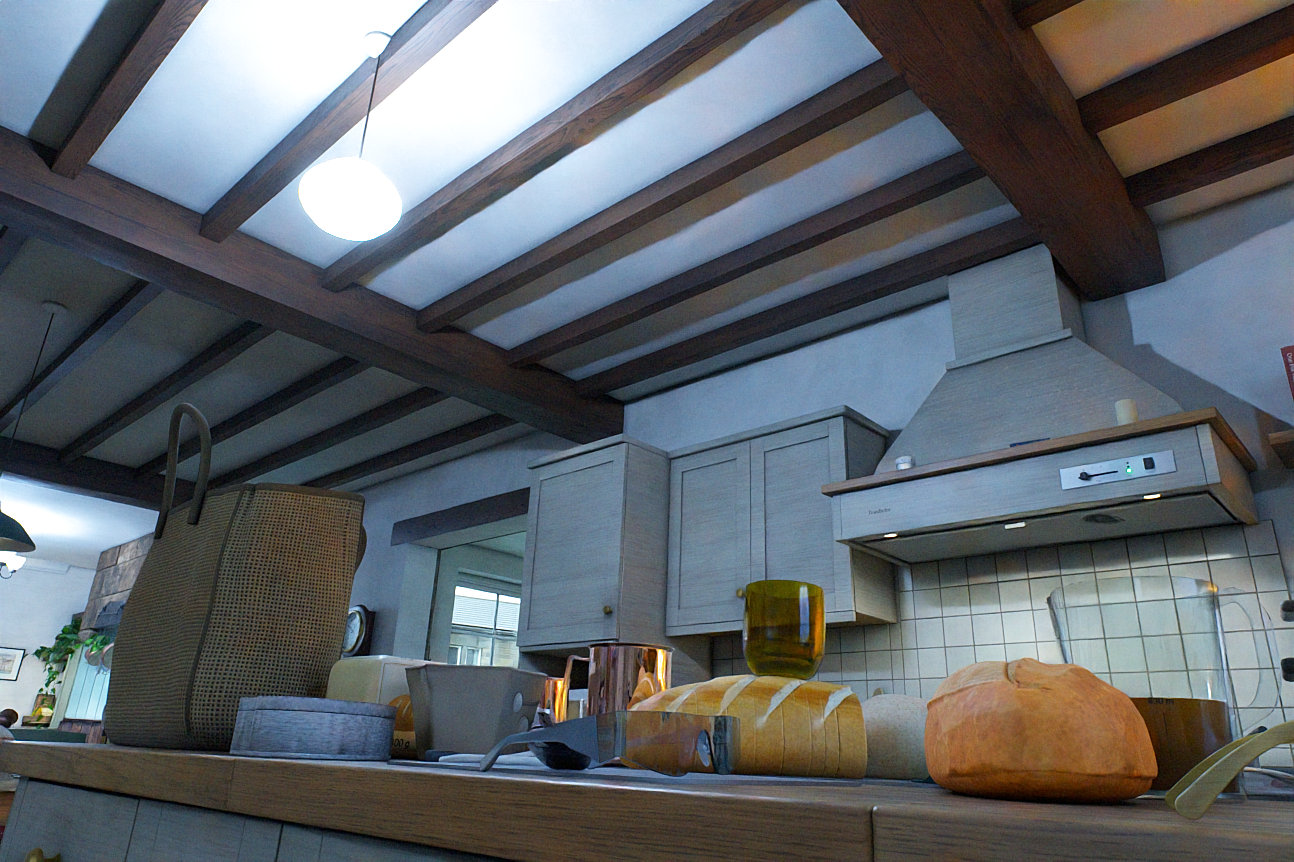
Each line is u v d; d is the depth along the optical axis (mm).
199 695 989
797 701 753
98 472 5835
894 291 3212
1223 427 2212
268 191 2780
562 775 528
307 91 2472
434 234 3133
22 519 7610
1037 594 2816
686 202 2756
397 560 5647
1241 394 2591
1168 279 2832
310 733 750
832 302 3329
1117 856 267
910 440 2955
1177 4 2076
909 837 312
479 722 890
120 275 3504
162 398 4522
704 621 3339
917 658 3032
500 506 5020
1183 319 2765
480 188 2729
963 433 2825
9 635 9052
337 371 4147
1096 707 428
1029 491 2444
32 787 1134
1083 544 2764
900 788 607
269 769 651
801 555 3131
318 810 588
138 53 2249
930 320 3407
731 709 745
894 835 316
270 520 1079
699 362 4050
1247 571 2443
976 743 442
